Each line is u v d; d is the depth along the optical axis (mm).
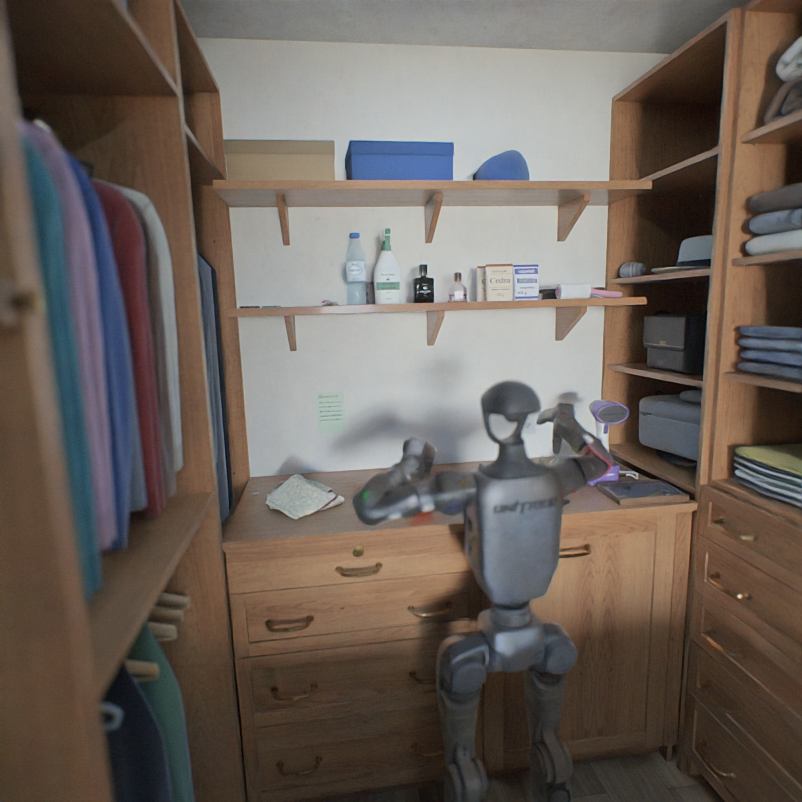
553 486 1139
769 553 1313
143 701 1014
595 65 1861
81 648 601
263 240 1805
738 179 1381
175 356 1221
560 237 1912
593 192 1708
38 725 594
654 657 1638
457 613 1529
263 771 1527
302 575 1438
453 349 1957
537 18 1629
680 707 1835
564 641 1253
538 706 1312
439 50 1783
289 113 1752
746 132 1363
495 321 1962
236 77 1713
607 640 1614
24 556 562
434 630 1520
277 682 1488
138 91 1139
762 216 1330
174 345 1215
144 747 1015
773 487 1345
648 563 1589
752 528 1362
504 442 1156
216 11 1540
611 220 1938
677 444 1703
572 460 1218
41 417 543
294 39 1710
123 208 974
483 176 1678
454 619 1531
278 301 1845
